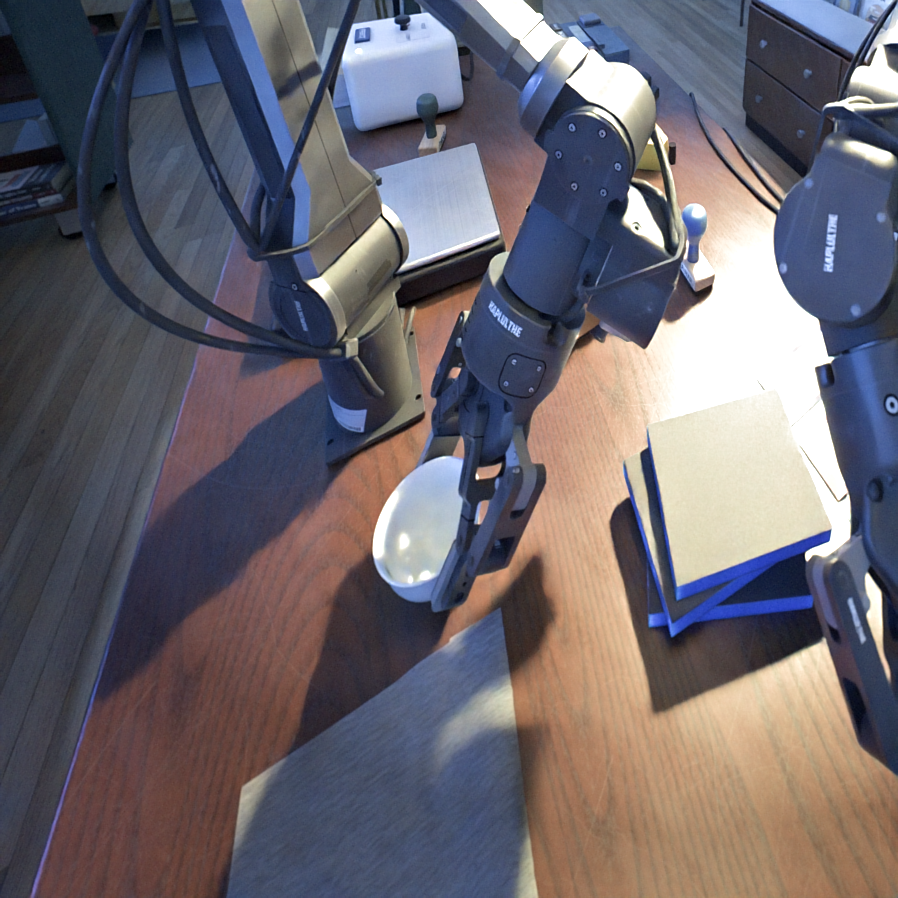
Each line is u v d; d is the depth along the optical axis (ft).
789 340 1.789
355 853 0.908
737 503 1.247
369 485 1.383
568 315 1.133
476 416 1.104
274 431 1.490
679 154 2.682
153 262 1.074
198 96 9.489
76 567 3.842
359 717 1.038
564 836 0.933
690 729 1.043
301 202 1.231
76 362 5.165
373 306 1.432
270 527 1.300
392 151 2.628
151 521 1.303
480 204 2.091
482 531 1.021
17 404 4.811
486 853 0.899
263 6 1.137
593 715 1.054
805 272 0.807
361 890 0.878
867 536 0.801
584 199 1.021
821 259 0.803
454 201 2.101
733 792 0.979
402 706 1.052
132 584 1.202
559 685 1.088
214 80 9.959
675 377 1.663
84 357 5.212
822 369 0.940
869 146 0.843
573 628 1.162
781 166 8.235
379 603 1.187
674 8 14.065
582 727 1.040
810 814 0.961
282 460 1.428
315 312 1.267
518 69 0.981
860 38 6.505
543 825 0.942
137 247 6.432
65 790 0.959
